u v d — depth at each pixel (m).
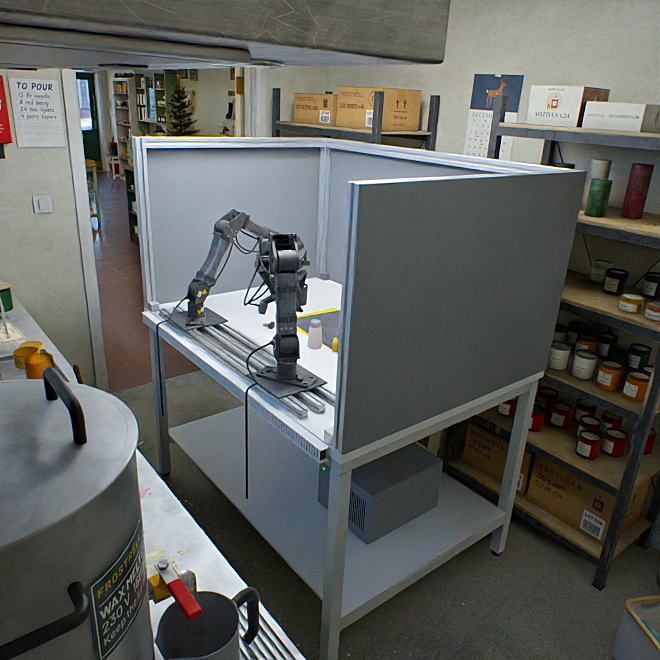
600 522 2.290
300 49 0.270
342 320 1.417
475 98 2.792
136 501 0.578
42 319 3.019
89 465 0.516
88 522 0.488
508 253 1.717
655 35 2.137
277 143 2.627
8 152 2.685
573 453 2.321
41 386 0.649
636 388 2.051
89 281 3.093
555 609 2.172
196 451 2.610
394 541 2.136
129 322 4.642
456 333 1.680
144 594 0.618
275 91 3.333
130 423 0.591
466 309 1.673
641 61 2.191
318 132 3.099
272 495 2.348
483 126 2.786
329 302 2.688
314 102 3.215
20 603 0.456
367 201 1.300
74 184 2.892
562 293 2.214
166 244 2.479
